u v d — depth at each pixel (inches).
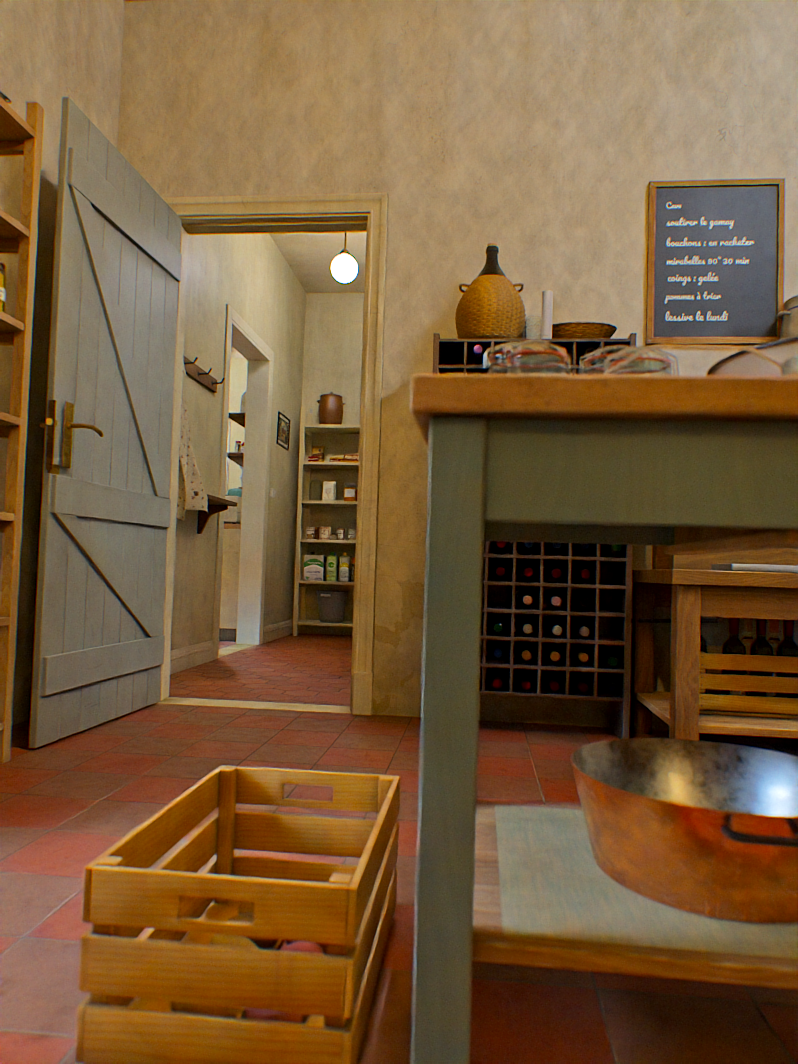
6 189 99.12
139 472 113.79
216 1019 33.10
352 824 50.50
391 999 40.55
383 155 122.99
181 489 147.43
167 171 126.84
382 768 87.24
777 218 115.48
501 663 107.55
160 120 127.37
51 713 93.18
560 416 30.68
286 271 237.67
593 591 108.08
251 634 217.52
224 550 224.43
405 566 119.64
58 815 67.85
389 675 119.15
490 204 120.76
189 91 127.05
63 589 95.03
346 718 115.39
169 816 42.54
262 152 125.21
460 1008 30.06
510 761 92.34
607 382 29.76
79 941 45.64
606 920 33.60
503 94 121.33
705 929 33.04
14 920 48.02
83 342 98.04
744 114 117.16
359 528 120.30
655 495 30.52
